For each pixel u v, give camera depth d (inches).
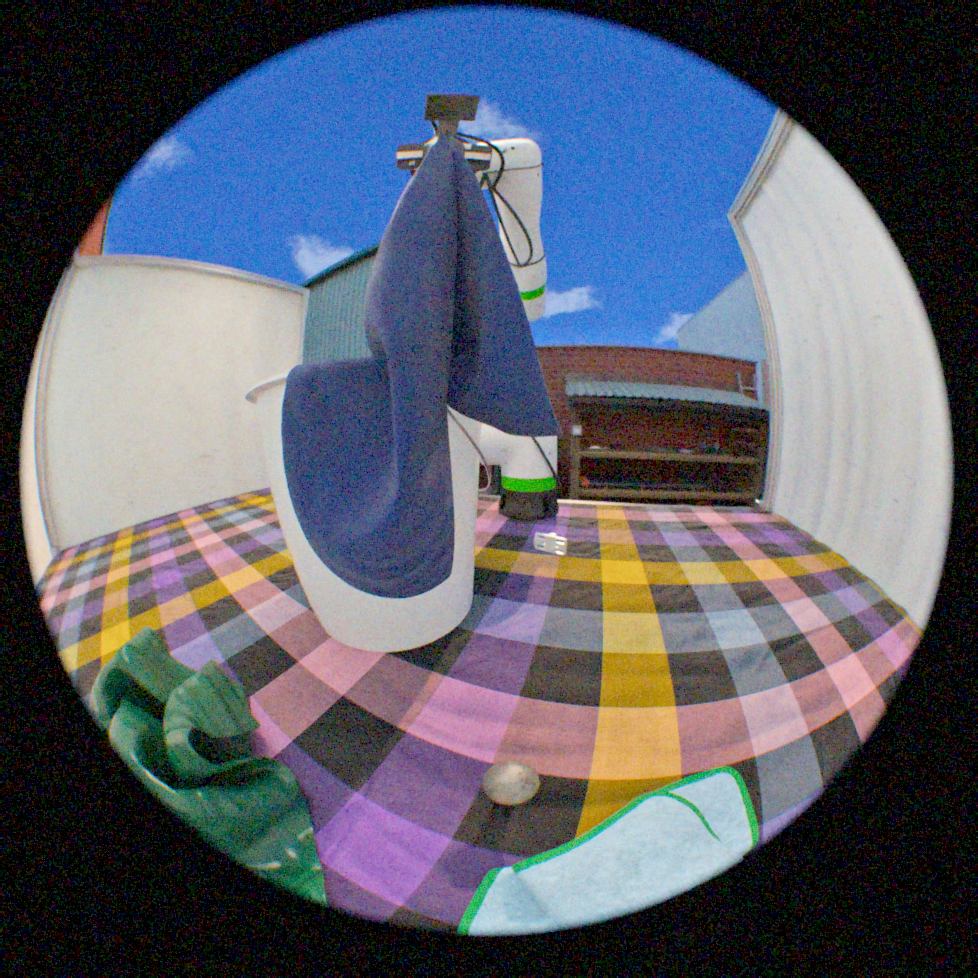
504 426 6.21
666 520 21.33
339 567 5.63
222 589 10.09
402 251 4.20
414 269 4.29
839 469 8.63
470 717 6.07
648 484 97.65
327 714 5.28
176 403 20.08
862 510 5.46
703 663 6.32
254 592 10.83
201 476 25.43
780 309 13.29
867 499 4.97
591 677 7.31
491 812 2.76
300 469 5.35
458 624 10.83
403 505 4.75
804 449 13.62
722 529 17.54
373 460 5.74
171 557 11.05
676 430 115.25
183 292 15.72
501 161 9.21
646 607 10.66
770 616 6.85
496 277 4.82
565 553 16.94
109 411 8.86
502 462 24.90
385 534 4.83
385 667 7.97
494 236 4.54
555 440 24.18
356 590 7.83
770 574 9.80
